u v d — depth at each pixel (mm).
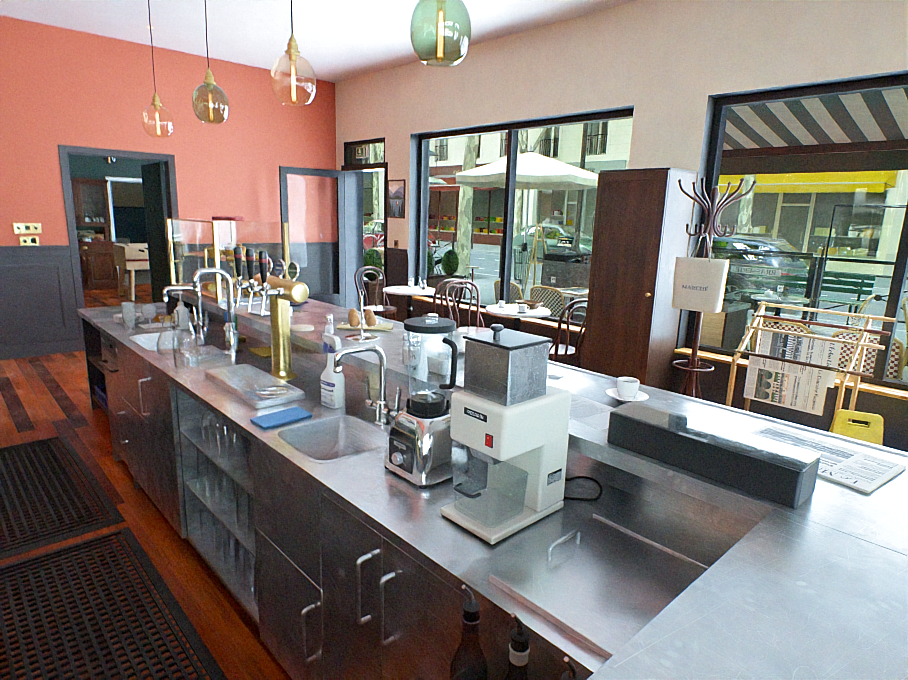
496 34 5409
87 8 5039
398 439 1493
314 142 7625
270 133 7200
